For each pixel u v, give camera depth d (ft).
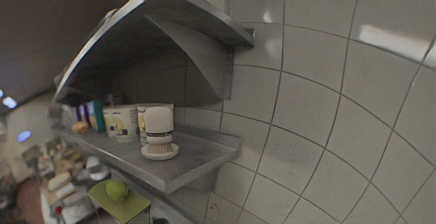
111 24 0.250
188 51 0.548
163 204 2.860
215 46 0.597
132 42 0.570
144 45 0.673
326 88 0.402
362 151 0.443
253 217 1.627
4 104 3.344
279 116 0.842
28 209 7.707
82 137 1.883
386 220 0.410
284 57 0.451
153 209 3.172
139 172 0.968
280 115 0.831
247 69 0.730
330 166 0.742
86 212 2.752
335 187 0.782
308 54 0.292
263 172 1.249
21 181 10.438
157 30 0.422
